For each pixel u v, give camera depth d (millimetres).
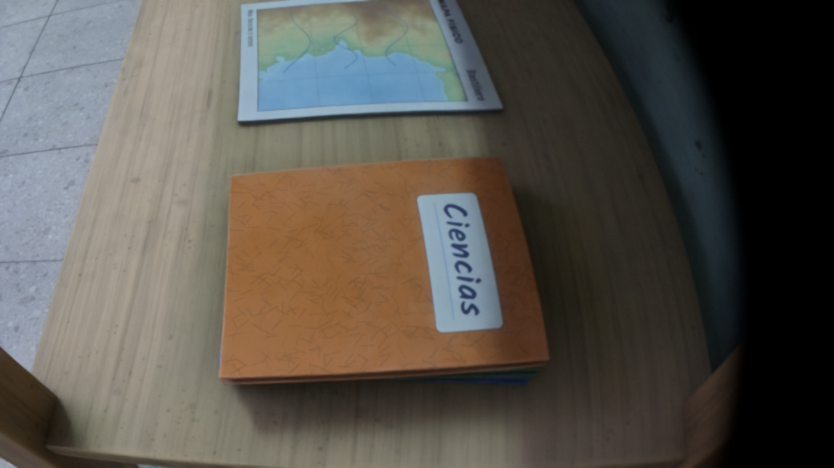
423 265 339
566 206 338
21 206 862
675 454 219
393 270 347
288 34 539
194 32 598
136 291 459
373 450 329
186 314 432
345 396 354
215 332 415
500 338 294
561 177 349
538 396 293
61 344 461
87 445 410
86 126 898
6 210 870
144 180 514
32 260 799
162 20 632
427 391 331
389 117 445
